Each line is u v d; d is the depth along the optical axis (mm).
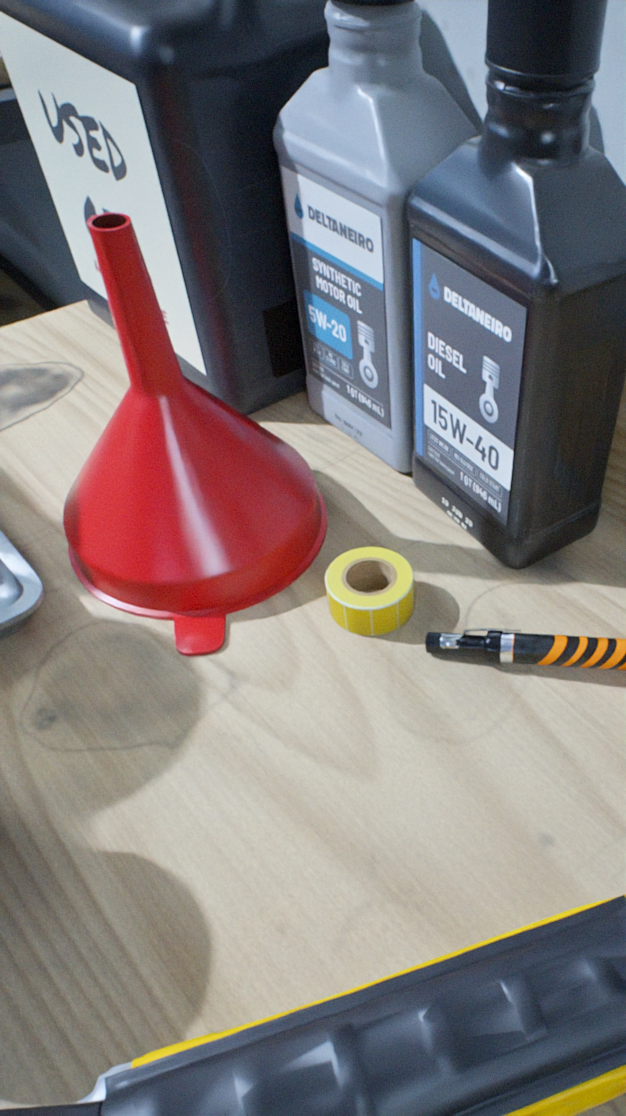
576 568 461
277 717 394
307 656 418
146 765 376
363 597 413
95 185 486
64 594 440
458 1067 233
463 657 420
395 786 373
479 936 331
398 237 391
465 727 393
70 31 409
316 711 397
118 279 347
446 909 338
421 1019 240
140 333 366
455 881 345
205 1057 239
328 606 439
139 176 439
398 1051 234
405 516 485
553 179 320
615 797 372
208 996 314
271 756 381
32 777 371
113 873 344
